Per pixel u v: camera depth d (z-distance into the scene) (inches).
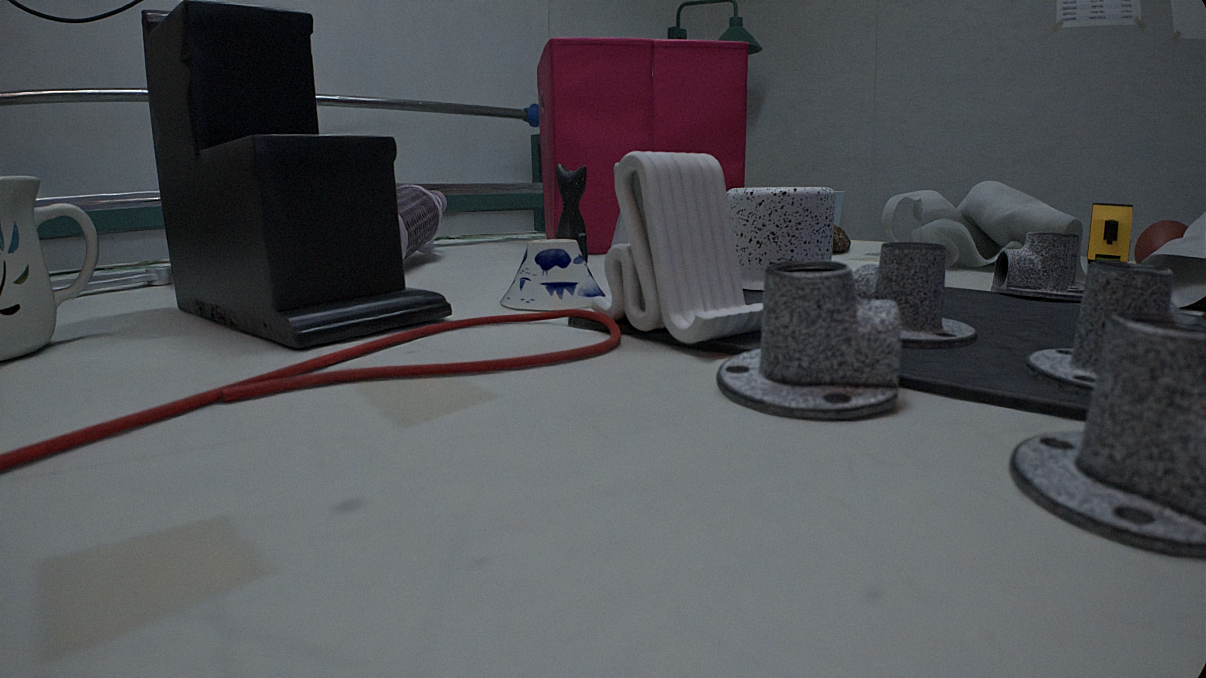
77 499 6.06
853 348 8.54
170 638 4.07
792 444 7.45
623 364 11.14
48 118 38.67
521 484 6.54
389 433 8.04
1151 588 4.19
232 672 3.79
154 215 28.24
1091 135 53.10
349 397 9.55
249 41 14.73
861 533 5.42
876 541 5.27
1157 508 5.03
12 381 10.50
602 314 13.83
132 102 42.37
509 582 4.86
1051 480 5.81
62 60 38.51
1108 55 50.40
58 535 5.32
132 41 41.51
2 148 36.87
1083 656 3.63
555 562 5.12
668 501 6.12
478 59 61.86
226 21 14.19
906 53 65.15
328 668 3.88
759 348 11.39
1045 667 3.60
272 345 13.14
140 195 32.16
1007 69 57.72
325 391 9.86
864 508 5.86
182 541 5.37
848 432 7.77
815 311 8.54
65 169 40.09
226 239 14.00
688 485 6.45
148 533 5.47
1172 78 46.39
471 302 18.16
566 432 7.97
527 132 67.42
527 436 7.86
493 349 12.44
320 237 13.32
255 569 4.98
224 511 5.95
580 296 16.82
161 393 9.81
